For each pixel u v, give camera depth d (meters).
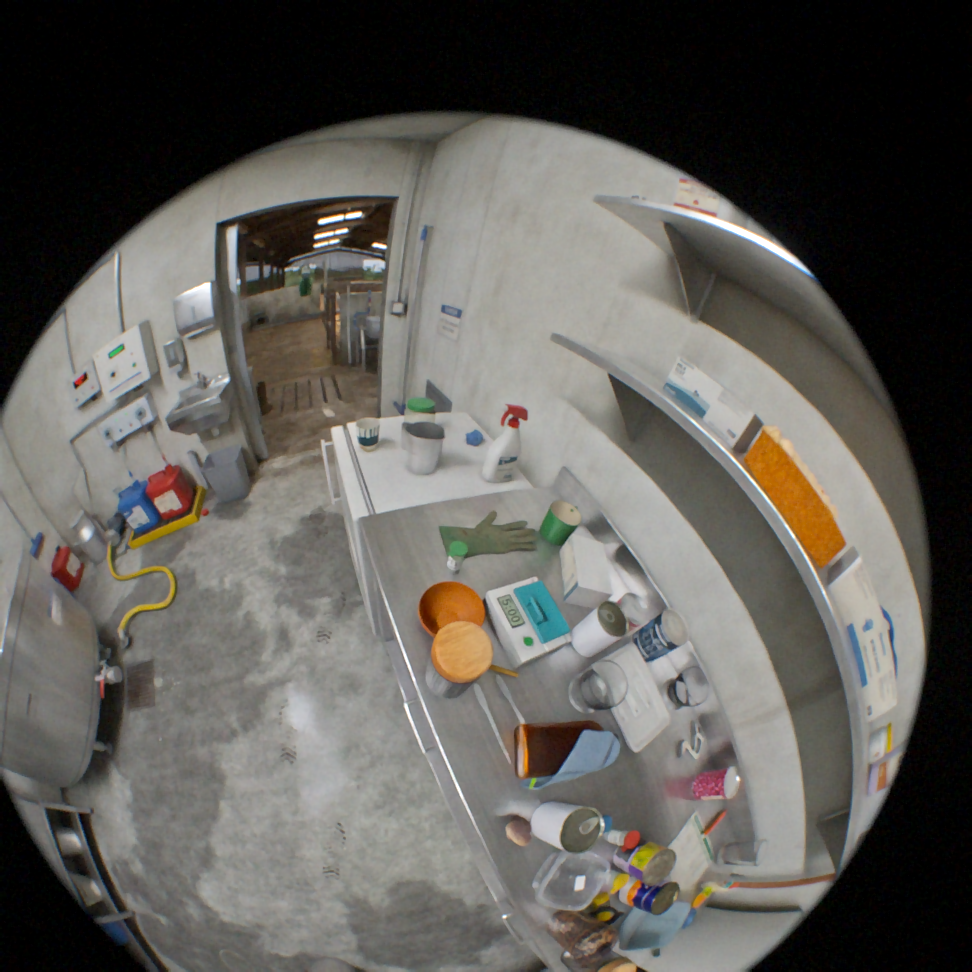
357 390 2.936
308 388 2.940
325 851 0.895
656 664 0.583
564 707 0.511
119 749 0.795
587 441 0.679
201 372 1.093
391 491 0.809
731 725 0.429
